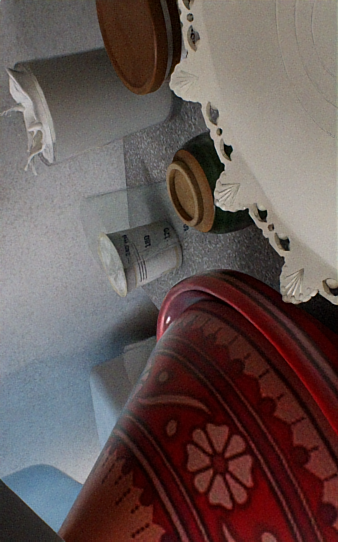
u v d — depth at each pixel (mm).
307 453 352
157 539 378
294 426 358
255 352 387
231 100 390
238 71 373
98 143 568
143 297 929
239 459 366
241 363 387
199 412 389
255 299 390
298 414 360
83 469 1103
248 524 359
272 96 351
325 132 322
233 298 398
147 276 688
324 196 340
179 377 413
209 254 641
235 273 426
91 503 411
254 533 358
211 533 367
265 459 360
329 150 324
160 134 649
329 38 297
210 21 381
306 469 351
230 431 373
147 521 383
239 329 403
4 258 779
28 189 740
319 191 343
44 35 647
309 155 340
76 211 788
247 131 385
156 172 690
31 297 833
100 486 414
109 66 546
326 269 358
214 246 624
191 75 405
